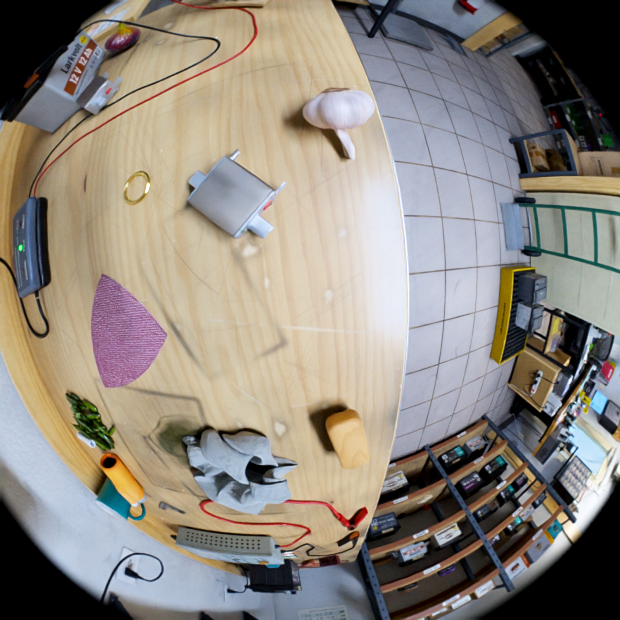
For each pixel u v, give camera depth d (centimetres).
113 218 16.3
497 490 80.5
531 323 103.4
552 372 97.1
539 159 74.1
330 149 17.3
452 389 144.6
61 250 15.7
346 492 30.7
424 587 42.3
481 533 53.5
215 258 19.0
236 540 32.5
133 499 22.4
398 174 101.4
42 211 12.2
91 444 18.6
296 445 25.5
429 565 63.2
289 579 37.2
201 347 20.9
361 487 30.7
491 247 117.8
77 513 11.6
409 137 95.3
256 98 15.0
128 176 15.4
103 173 14.5
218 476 25.5
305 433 25.0
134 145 14.4
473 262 118.9
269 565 33.4
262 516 31.7
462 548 64.6
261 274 19.8
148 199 16.6
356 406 24.6
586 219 49.9
